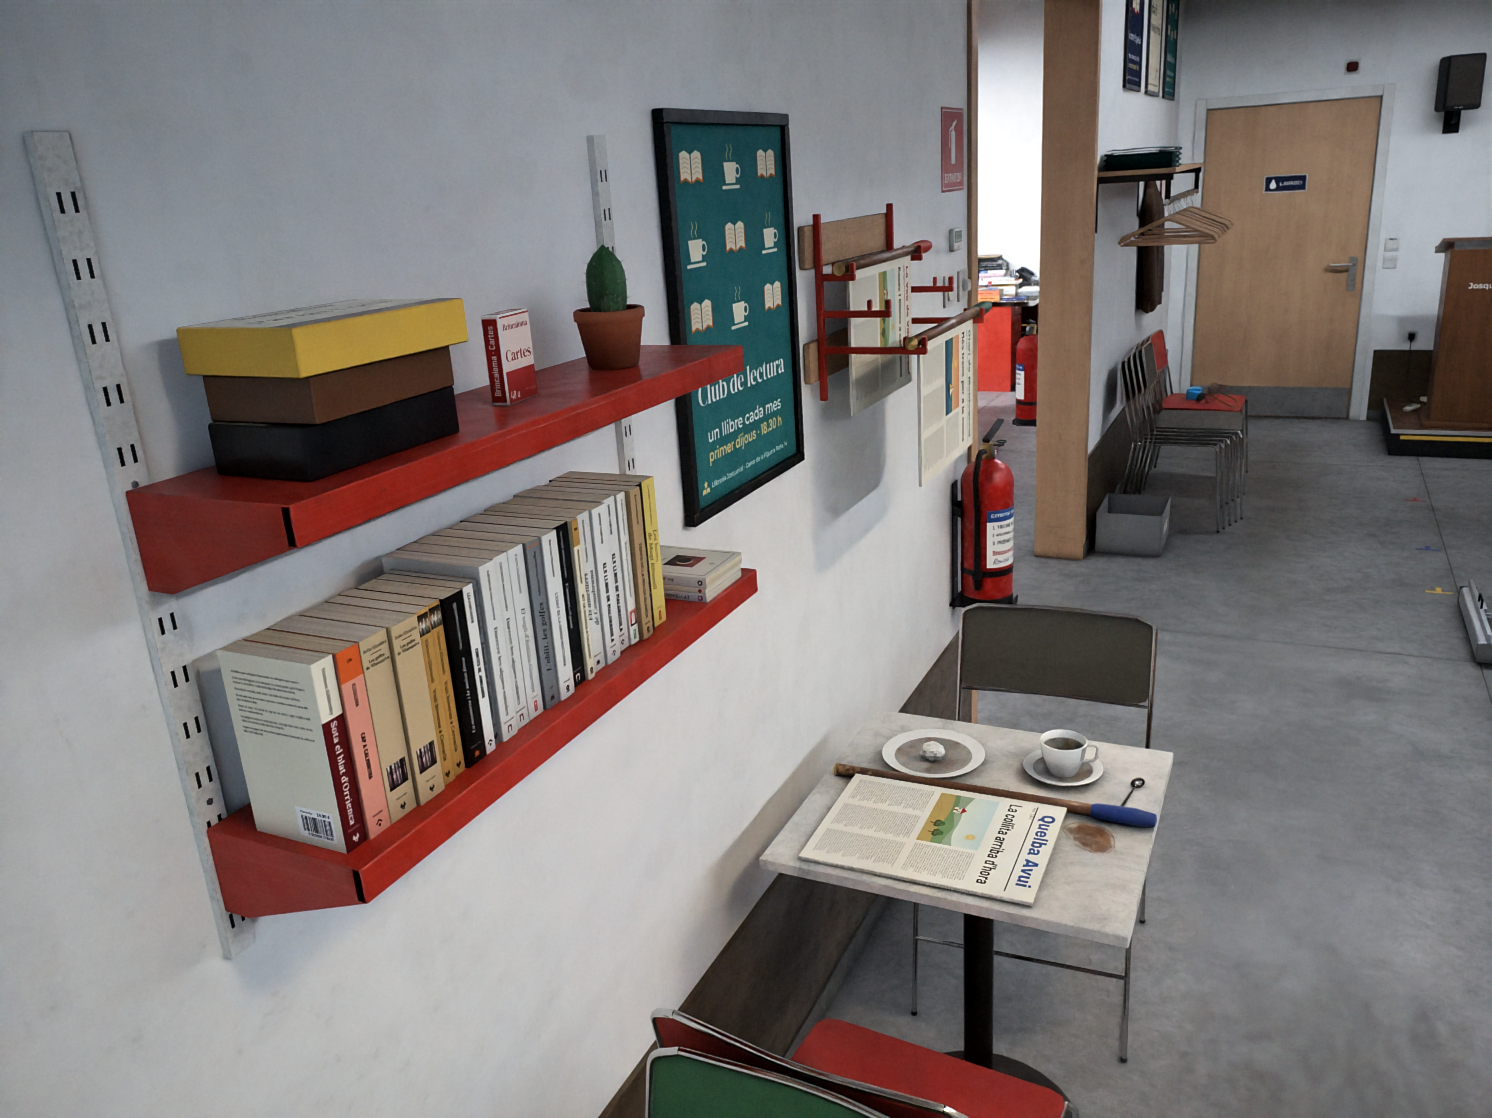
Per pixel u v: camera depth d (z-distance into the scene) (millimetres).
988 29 10102
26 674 895
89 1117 975
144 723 992
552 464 1509
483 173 1336
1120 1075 2395
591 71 1516
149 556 956
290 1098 1181
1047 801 2006
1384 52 7129
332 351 923
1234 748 3664
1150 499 5721
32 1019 922
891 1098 1317
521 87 1387
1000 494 3212
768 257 2029
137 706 985
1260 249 7763
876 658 2803
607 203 1554
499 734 1171
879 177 2545
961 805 2025
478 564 1122
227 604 1060
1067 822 1978
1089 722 3895
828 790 2132
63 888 937
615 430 1641
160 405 981
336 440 952
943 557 3281
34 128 866
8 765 888
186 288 995
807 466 2304
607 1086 1775
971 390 2563
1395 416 7163
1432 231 7309
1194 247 7919
